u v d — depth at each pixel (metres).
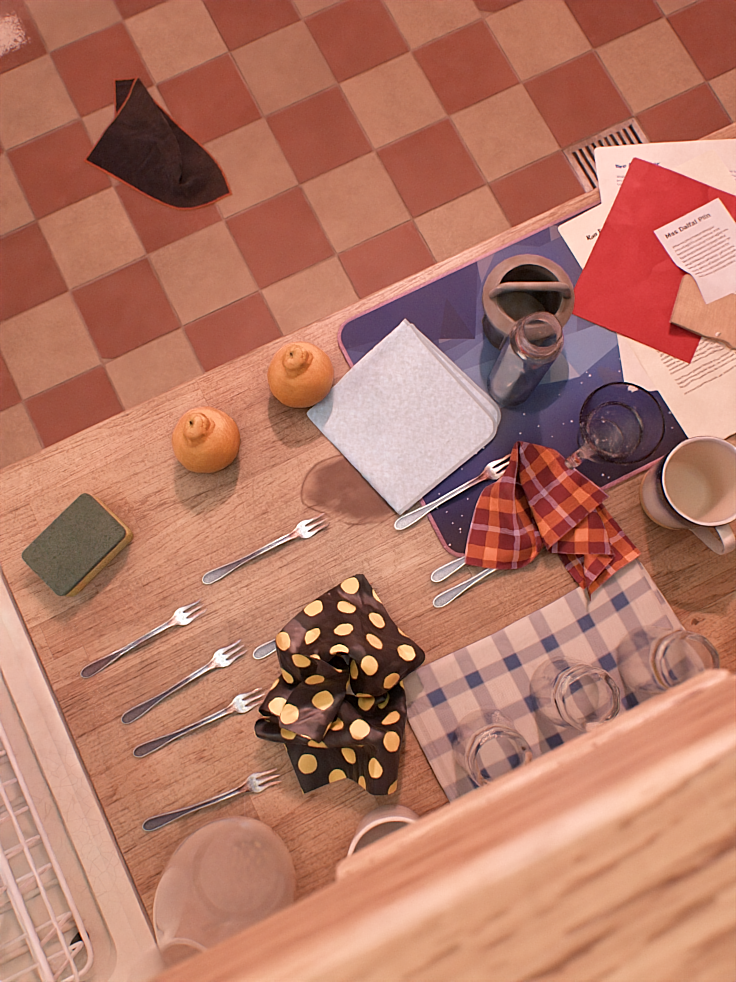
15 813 0.753
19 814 0.816
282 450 0.859
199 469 0.815
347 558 0.839
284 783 0.802
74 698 0.819
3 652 0.828
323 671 0.732
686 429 0.852
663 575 0.831
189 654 0.825
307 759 0.803
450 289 0.882
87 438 0.864
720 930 0.087
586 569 0.812
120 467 0.858
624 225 0.890
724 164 0.905
